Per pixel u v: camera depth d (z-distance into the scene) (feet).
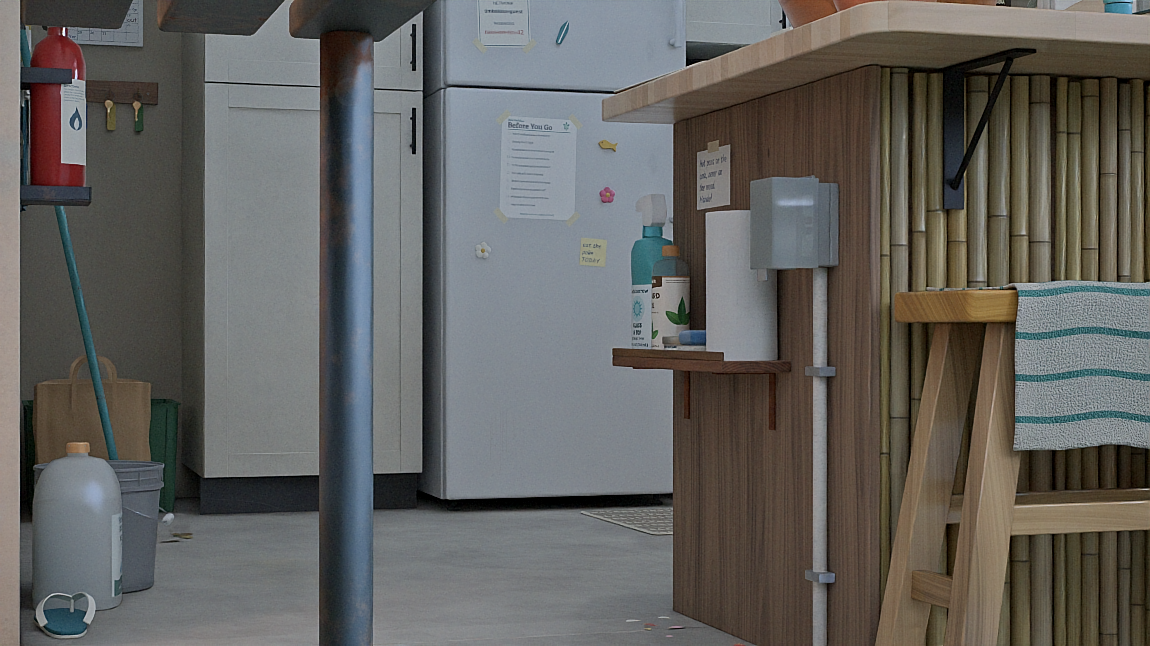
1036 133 8.725
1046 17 7.706
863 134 8.476
